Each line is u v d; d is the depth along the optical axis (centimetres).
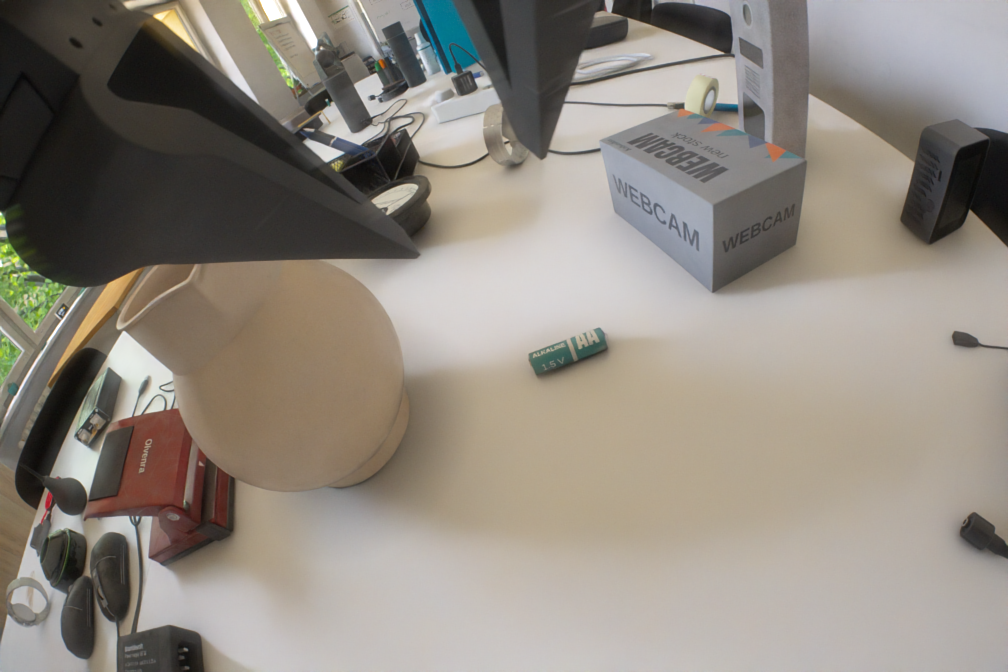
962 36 56.0
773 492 16.2
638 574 16.1
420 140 69.9
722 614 13.7
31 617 21.6
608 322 26.3
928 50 74.5
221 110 5.3
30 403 126.7
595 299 27.9
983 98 59.9
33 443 50.1
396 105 106.1
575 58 6.4
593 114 50.7
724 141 23.9
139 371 56.1
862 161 28.6
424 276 36.7
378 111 118.7
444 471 22.9
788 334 21.1
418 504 21.9
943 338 16.6
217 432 15.5
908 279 19.9
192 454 26.3
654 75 56.3
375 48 564.1
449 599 17.8
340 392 17.8
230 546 23.5
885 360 17.6
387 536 21.1
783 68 23.7
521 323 28.7
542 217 36.8
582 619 15.5
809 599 12.5
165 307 12.6
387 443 24.1
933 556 10.8
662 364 22.9
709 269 23.7
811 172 29.7
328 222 6.2
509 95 7.9
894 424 15.4
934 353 16.4
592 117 50.1
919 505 12.5
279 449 16.5
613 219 33.3
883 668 9.0
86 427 45.9
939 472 12.8
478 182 46.4
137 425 24.7
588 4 5.2
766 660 11.6
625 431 21.0
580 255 31.5
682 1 310.6
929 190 18.3
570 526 18.6
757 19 22.9
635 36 84.0
